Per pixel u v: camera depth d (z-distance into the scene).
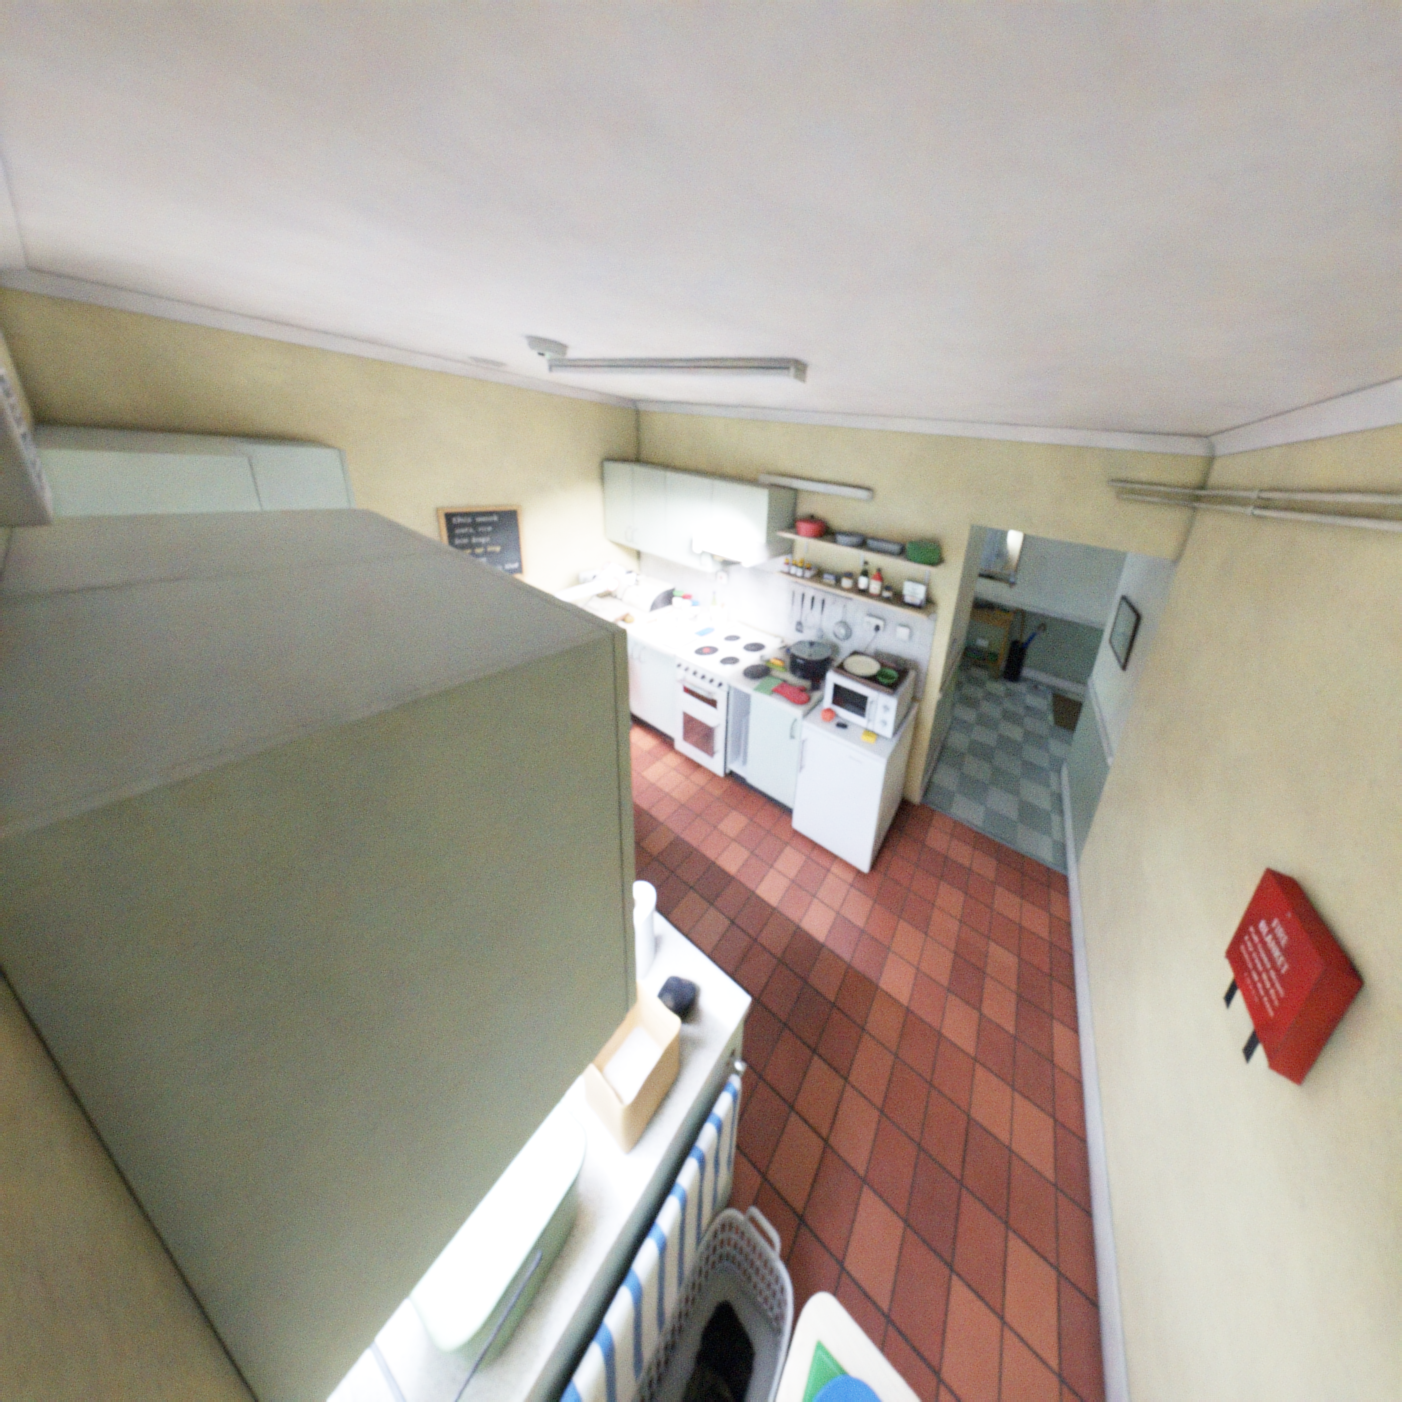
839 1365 0.670
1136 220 0.415
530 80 0.339
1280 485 1.154
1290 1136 0.692
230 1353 0.282
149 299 1.457
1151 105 0.292
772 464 2.729
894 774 2.222
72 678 0.277
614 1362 0.656
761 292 0.725
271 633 0.357
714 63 0.303
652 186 0.460
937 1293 1.075
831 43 0.278
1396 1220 0.527
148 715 0.255
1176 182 0.359
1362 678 0.756
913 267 0.568
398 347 1.974
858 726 2.164
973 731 3.490
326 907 0.278
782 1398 0.644
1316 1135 0.650
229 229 0.747
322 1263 0.319
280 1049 0.272
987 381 1.163
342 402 1.921
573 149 0.416
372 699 0.293
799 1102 1.364
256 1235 0.281
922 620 2.388
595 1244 0.674
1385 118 0.281
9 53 0.382
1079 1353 1.022
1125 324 0.666
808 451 2.576
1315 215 0.377
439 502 2.308
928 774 2.781
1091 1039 1.523
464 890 0.356
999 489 2.070
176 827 0.219
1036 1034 1.608
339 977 0.292
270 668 0.312
